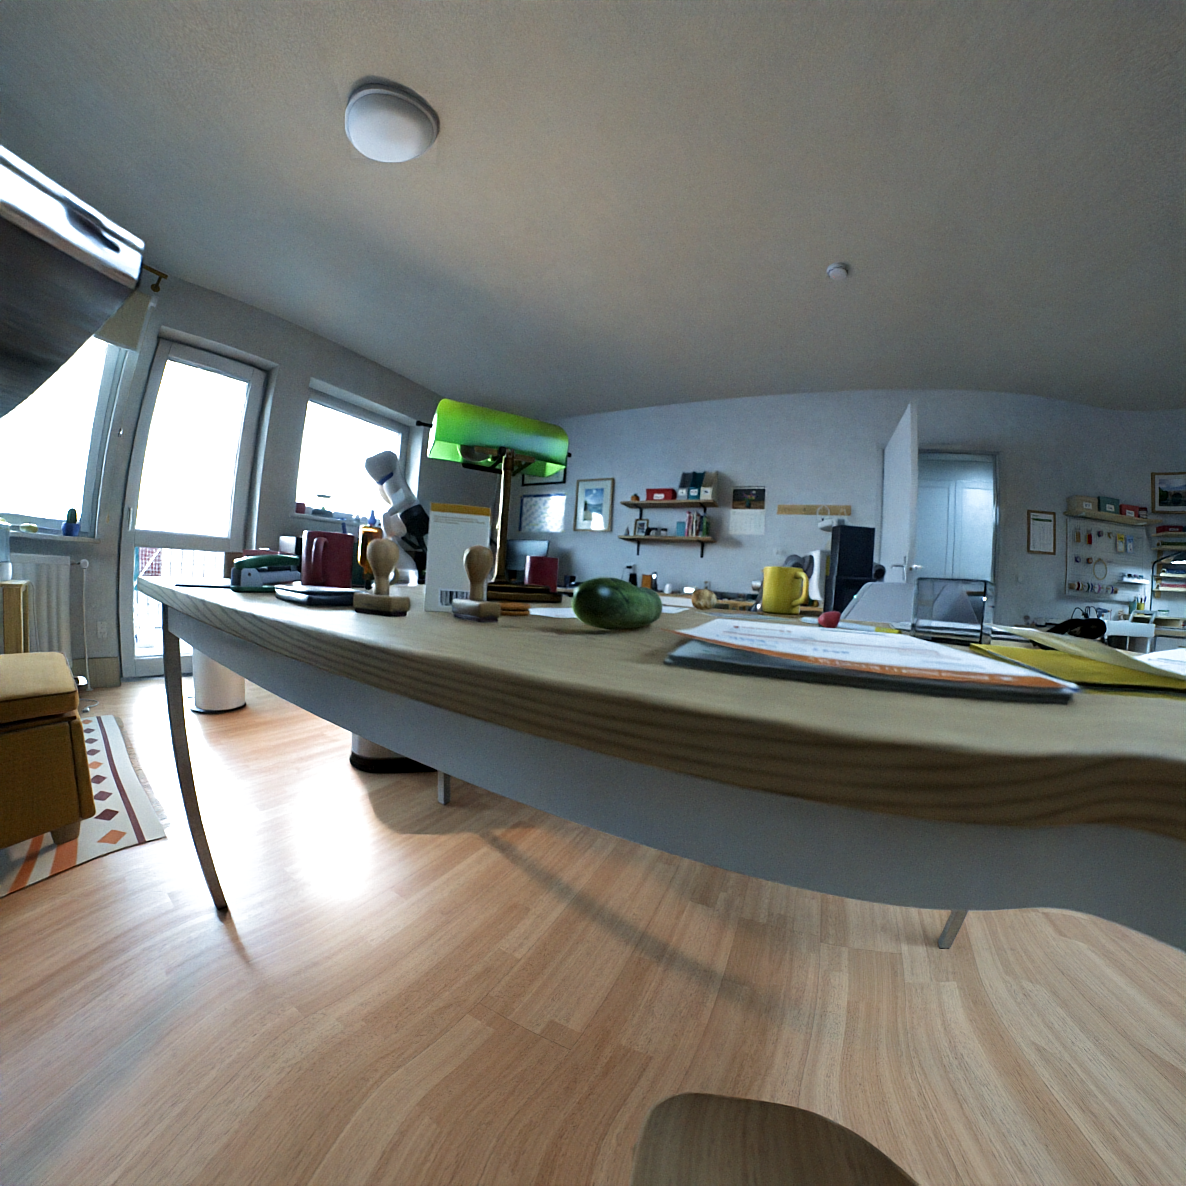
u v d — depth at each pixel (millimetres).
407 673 206
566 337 2743
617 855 1097
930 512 4310
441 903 844
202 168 1064
